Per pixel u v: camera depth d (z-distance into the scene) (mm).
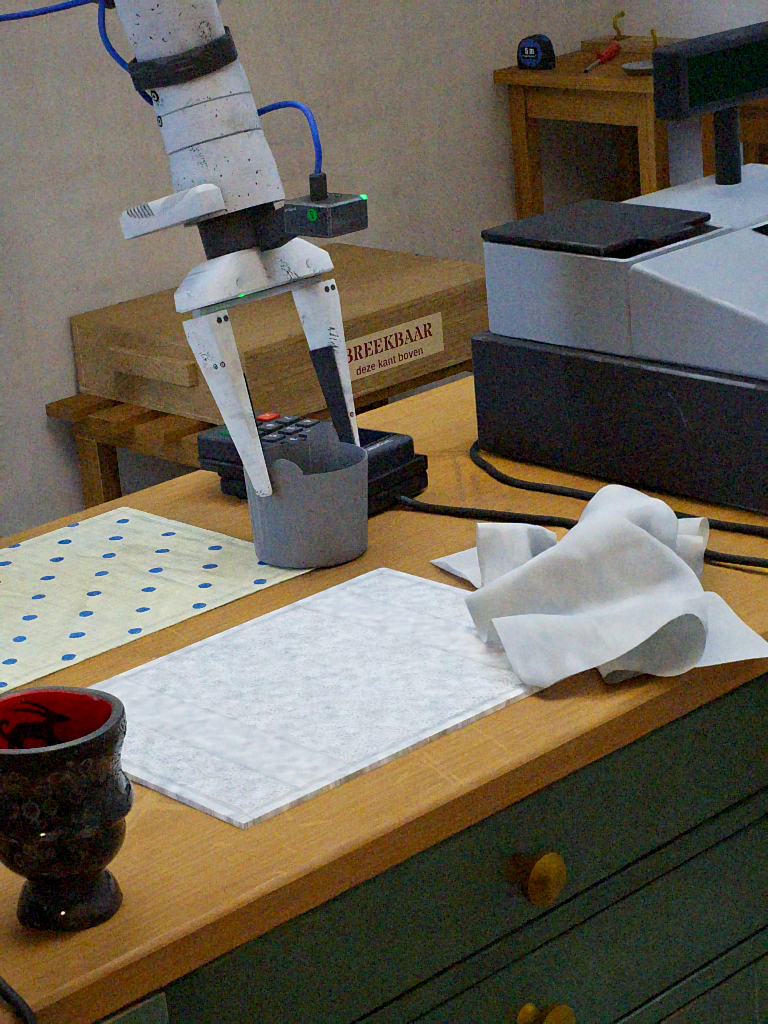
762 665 1489
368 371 3992
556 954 1447
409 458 1799
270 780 1333
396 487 1783
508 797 1340
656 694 1420
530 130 4727
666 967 1528
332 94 4480
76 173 4103
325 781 1325
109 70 4113
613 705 1402
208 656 1518
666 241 1864
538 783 1357
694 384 1703
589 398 1785
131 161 4181
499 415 1863
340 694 1441
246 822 1285
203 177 1626
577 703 1409
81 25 4055
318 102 4460
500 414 1862
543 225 1832
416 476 1801
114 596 1649
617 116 4539
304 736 1385
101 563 1717
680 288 1701
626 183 4985
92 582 1678
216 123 1623
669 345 1724
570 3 4889
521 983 1428
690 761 1506
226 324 1620
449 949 1376
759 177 1984
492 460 1878
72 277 4138
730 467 1700
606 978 1486
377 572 1641
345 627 1546
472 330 4150
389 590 1605
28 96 4006
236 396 1625
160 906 1209
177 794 1326
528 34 4820
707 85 1909
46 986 1141
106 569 1703
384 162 4606
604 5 4962
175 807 1319
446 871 1362
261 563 1688
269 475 1646
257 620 1572
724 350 1687
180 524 1787
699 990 1558
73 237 4124
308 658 1500
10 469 4120
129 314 4107
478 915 1389
